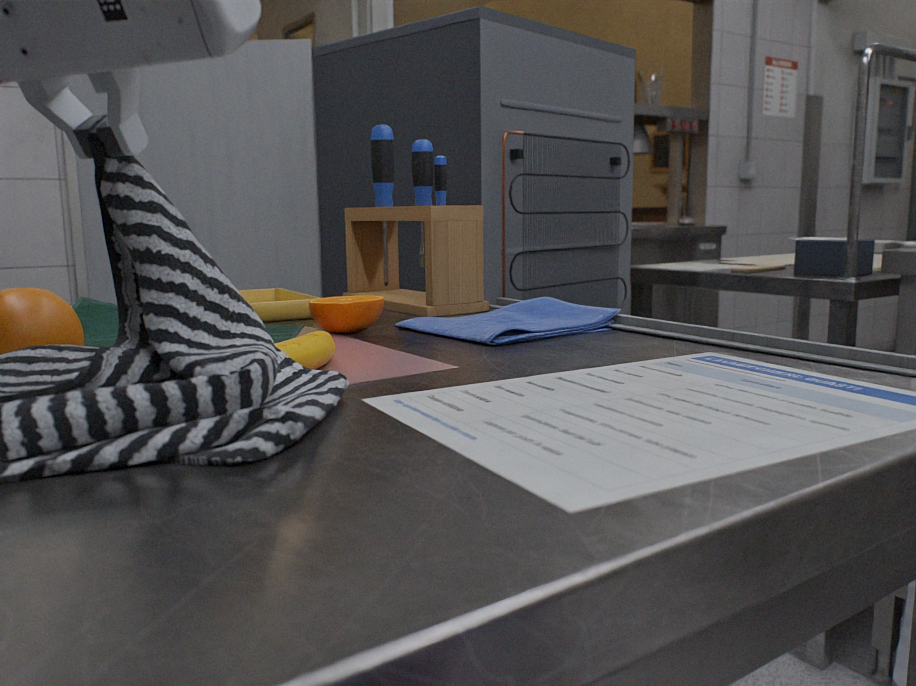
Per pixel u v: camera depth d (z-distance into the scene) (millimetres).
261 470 346
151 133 1683
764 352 604
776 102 4170
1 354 479
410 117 1479
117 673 194
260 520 290
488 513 293
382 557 257
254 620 218
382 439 391
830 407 439
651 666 314
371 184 1578
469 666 218
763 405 446
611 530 276
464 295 865
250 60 1653
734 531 283
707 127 3890
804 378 514
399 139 1507
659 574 262
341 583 239
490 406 452
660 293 3698
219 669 195
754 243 4223
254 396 387
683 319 3840
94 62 358
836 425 403
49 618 221
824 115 4445
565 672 241
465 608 223
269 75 1658
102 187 410
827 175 4540
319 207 1703
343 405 461
